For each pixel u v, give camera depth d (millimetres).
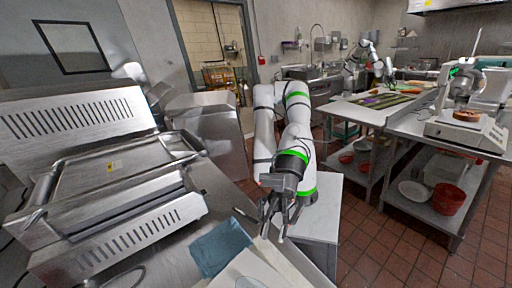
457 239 1346
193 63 4350
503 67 1455
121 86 748
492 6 3371
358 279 1302
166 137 1168
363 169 2024
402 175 1965
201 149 647
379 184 2175
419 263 1386
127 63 1976
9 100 573
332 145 3050
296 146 527
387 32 4920
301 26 3512
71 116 663
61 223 428
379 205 1773
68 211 432
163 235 584
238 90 4847
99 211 468
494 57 2119
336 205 957
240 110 4887
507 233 1582
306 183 902
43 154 645
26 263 554
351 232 1629
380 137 2655
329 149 2936
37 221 419
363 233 1617
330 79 3495
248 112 4718
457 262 1385
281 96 962
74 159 637
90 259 476
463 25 3873
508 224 1659
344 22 4297
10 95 643
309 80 3277
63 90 702
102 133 730
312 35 3757
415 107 1772
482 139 1045
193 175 919
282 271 516
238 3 2652
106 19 1793
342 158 2231
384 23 4898
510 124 1397
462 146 1124
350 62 2453
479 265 1362
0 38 1450
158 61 2240
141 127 808
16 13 1467
